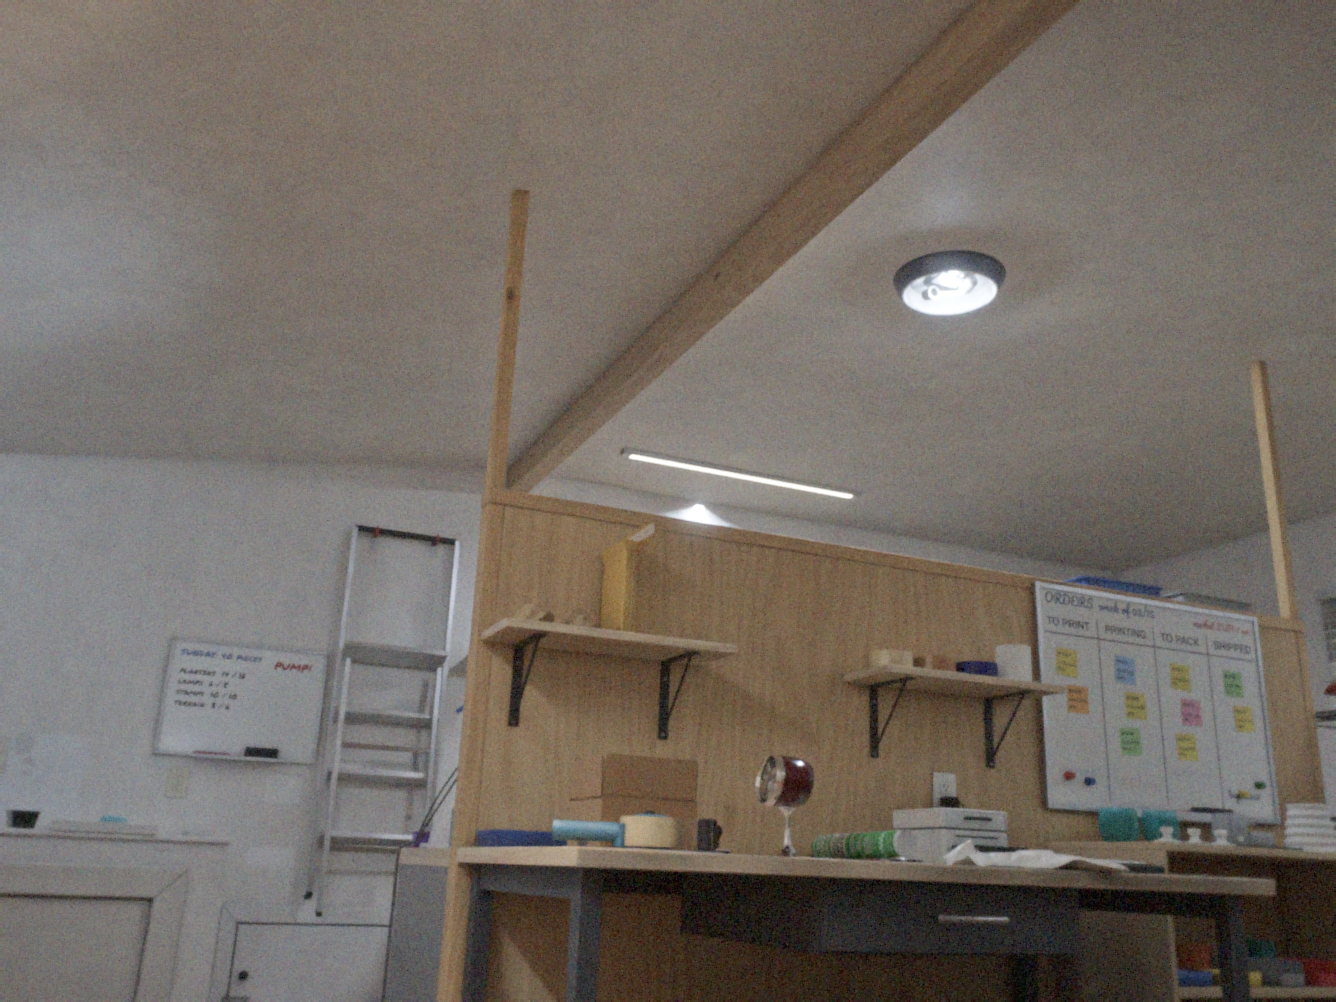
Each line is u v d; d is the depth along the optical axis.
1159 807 3.250
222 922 4.384
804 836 2.799
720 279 3.409
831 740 2.898
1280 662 3.614
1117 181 3.006
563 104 2.627
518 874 2.172
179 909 3.584
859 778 2.902
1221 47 2.515
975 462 5.053
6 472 4.506
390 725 4.840
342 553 4.948
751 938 2.212
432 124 2.655
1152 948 2.709
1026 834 3.060
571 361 4.149
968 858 2.286
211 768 4.523
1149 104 2.707
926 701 3.044
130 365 3.819
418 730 4.881
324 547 4.924
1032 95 2.693
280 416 4.417
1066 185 3.032
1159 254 3.343
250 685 4.651
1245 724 3.466
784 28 2.437
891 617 3.069
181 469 4.770
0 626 4.360
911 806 2.941
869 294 3.639
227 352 3.790
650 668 2.752
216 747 4.541
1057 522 5.838
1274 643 3.625
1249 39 2.489
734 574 2.912
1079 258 3.382
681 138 2.808
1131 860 2.807
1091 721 3.233
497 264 3.362
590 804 2.208
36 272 3.153
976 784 3.038
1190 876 2.286
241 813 4.524
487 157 2.808
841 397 4.427
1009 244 3.323
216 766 4.532
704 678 2.802
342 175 2.827
